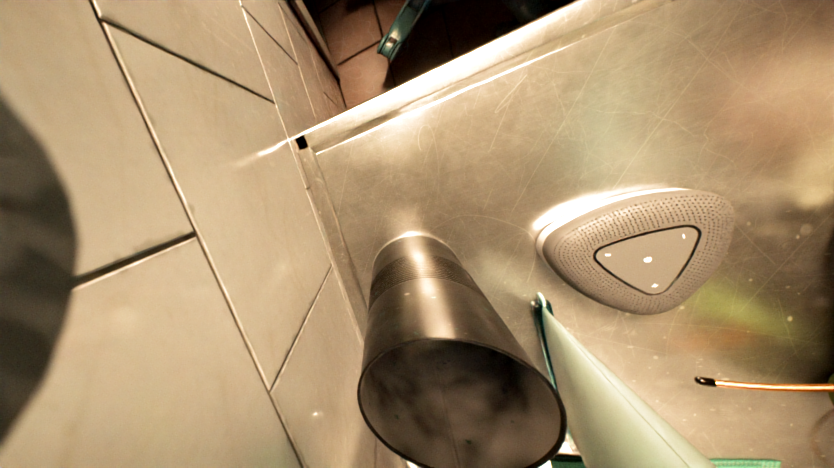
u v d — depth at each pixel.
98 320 0.083
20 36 0.083
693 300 0.247
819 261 0.214
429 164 0.282
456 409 0.194
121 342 0.087
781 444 0.259
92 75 0.102
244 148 0.199
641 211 0.217
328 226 0.332
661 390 0.278
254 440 0.131
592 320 0.278
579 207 0.252
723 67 0.199
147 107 0.123
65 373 0.072
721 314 0.243
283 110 0.311
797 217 0.210
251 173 0.199
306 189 0.318
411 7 0.748
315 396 0.200
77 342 0.077
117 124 0.107
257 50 0.284
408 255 0.251
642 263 0.224
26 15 0.087
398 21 0.761
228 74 0.207
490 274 0.296
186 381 0.105
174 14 0.162
